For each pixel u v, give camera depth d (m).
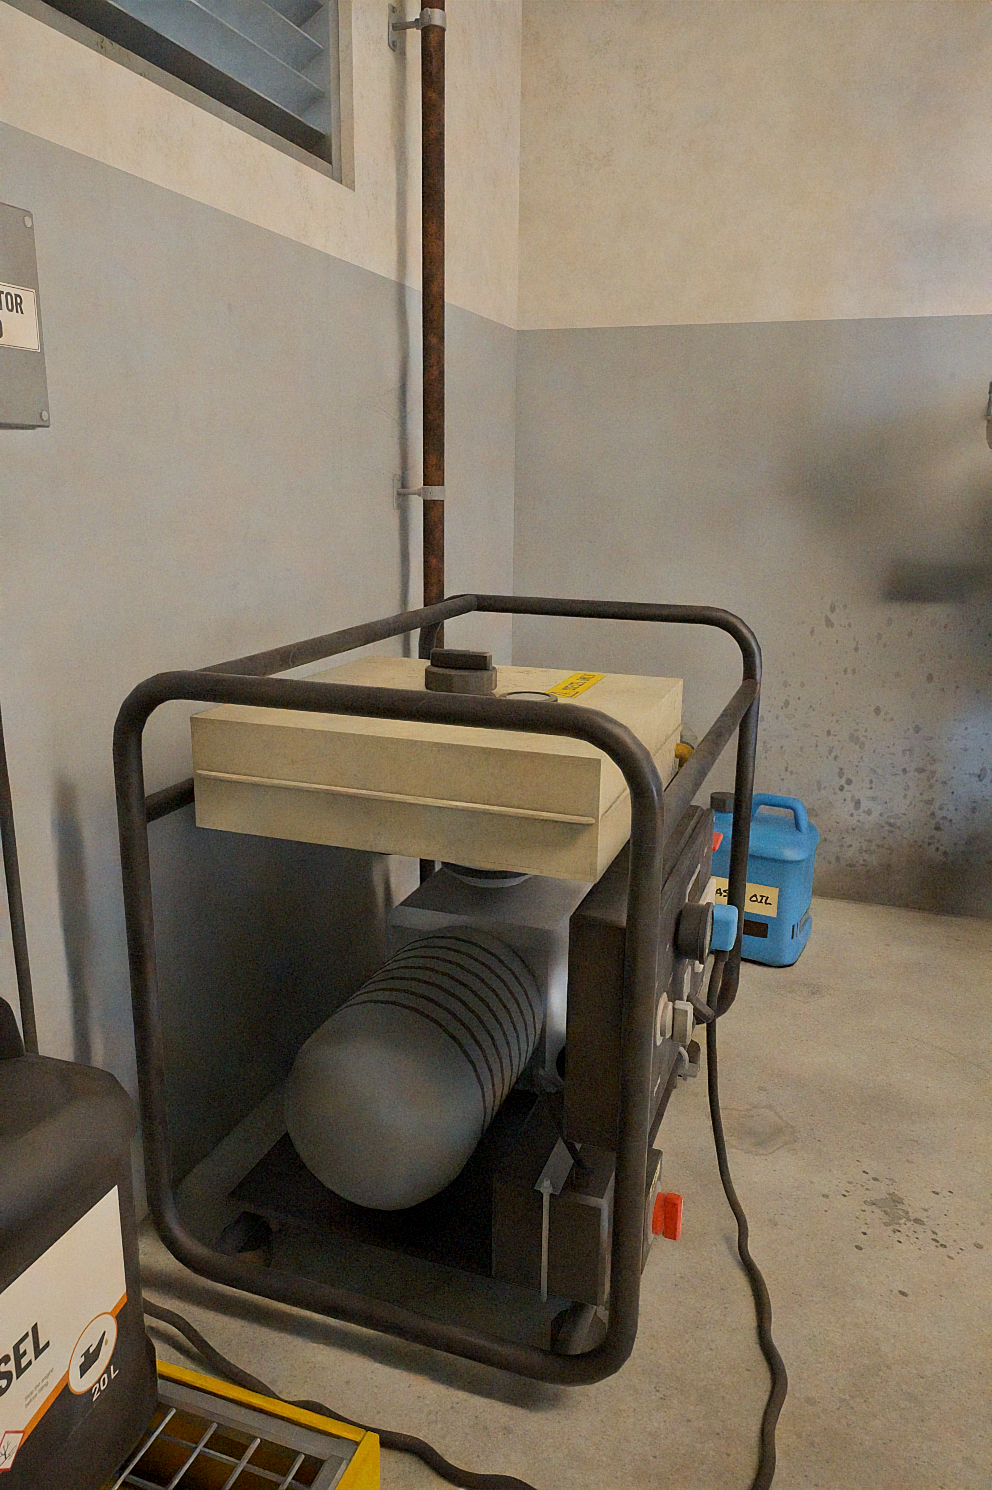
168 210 1.175
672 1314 1.166
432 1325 1.066
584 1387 1.071
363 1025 1.125
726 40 2.017
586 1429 1.024
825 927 2.178
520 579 2.394
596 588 2.339
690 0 2.022
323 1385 1.069
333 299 1.532
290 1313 1.160
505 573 2.350
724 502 2.207
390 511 1.773
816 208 2.029
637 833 0.867
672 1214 1.091
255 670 1.075
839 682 2.209
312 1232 1.284
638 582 2.305
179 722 1.280
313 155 1.483
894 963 2.020
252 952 1.488
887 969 1.994
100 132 1.066
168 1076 1.326
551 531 2.345
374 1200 1.120
